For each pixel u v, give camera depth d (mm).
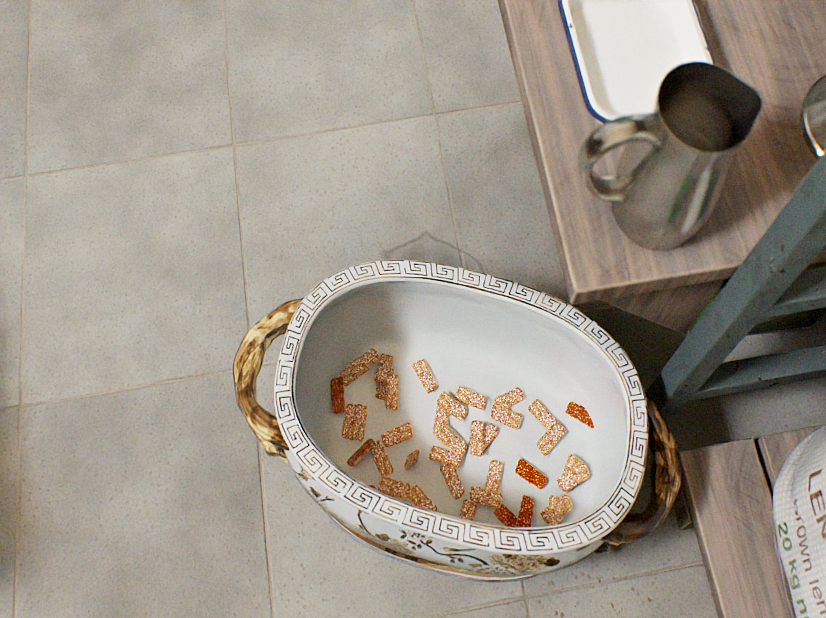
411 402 1025
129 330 1098
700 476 974
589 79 796
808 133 770
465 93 1244
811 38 820
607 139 635
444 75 1256
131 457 1035
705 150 719
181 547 996
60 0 1300
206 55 1264
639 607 977
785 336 1107
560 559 858
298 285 1125
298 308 902
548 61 805
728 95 653
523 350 1023
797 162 766
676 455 909
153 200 1171
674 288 758
